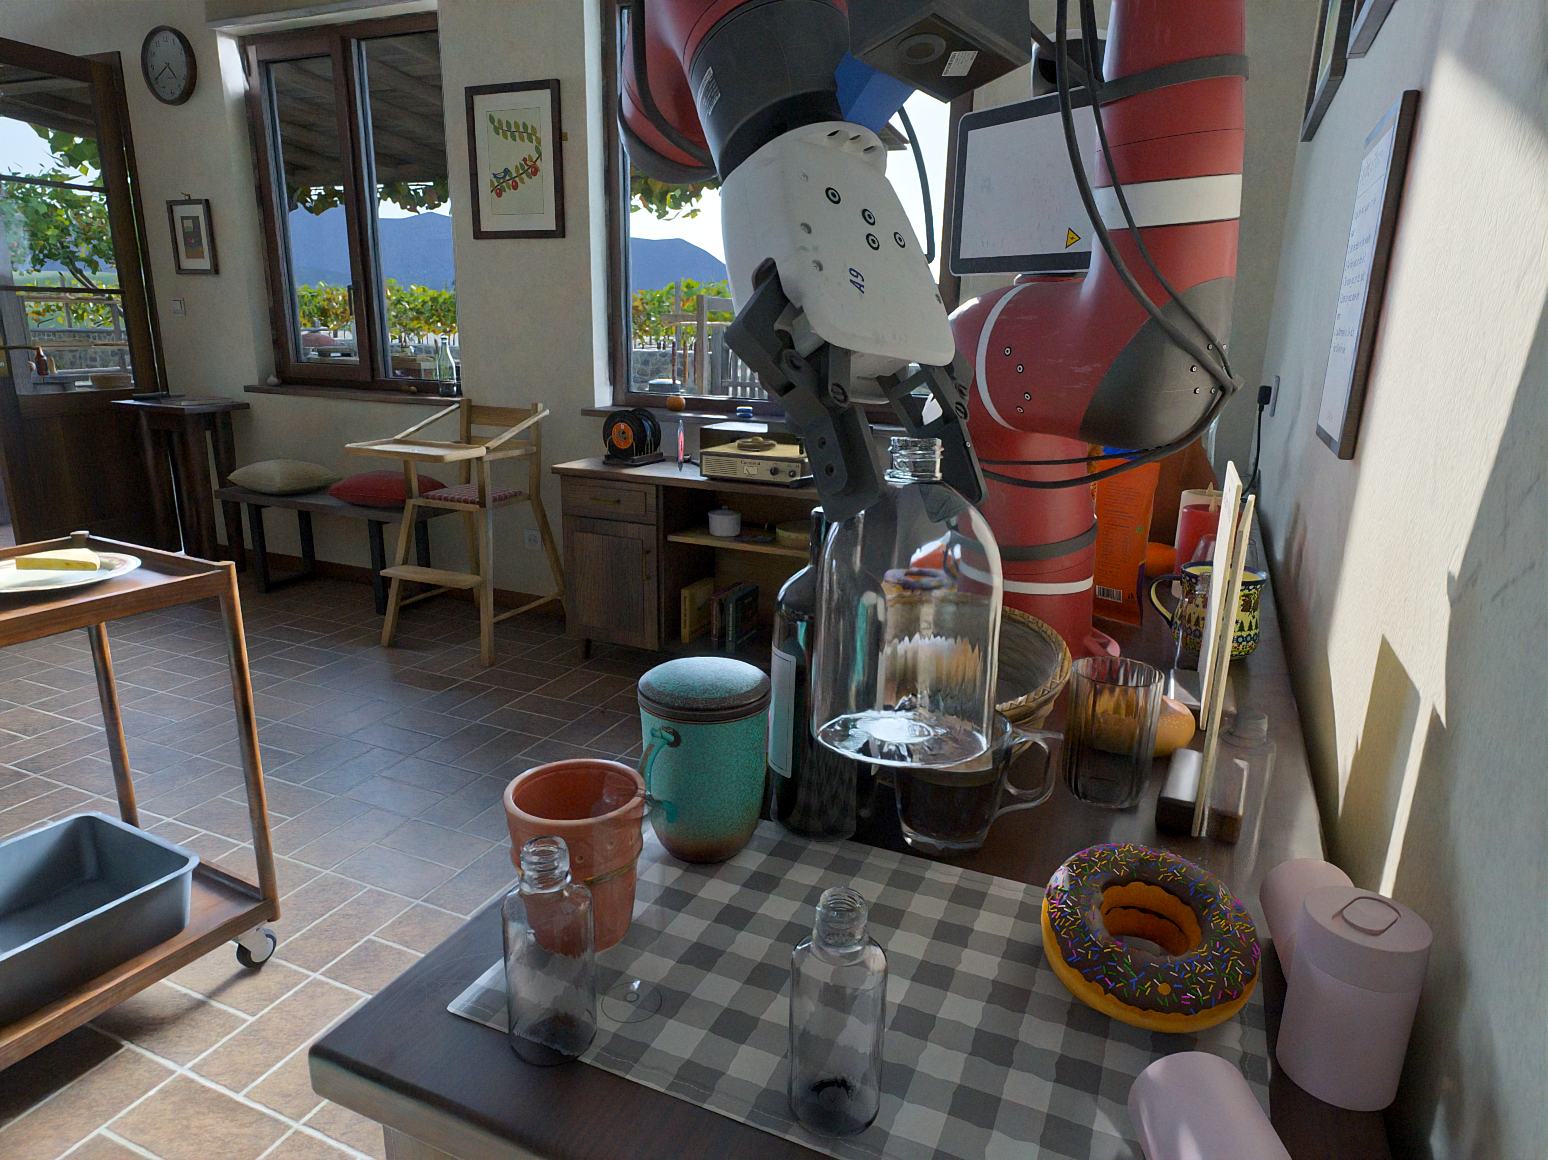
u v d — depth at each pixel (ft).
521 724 9.774
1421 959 1.399
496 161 11.951
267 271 14.493
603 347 12.245
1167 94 2.233
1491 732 1.399
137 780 8.452
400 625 12.758
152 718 9.724
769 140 1.438
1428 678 1.780
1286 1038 1.531
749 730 1.981
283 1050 5.418
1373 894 1.526
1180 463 5.079
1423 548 1.954
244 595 13.930
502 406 12.834
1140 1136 1.310
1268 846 2.207
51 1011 5.094
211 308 14.621
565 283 11.996
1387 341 2.694
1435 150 2.395
